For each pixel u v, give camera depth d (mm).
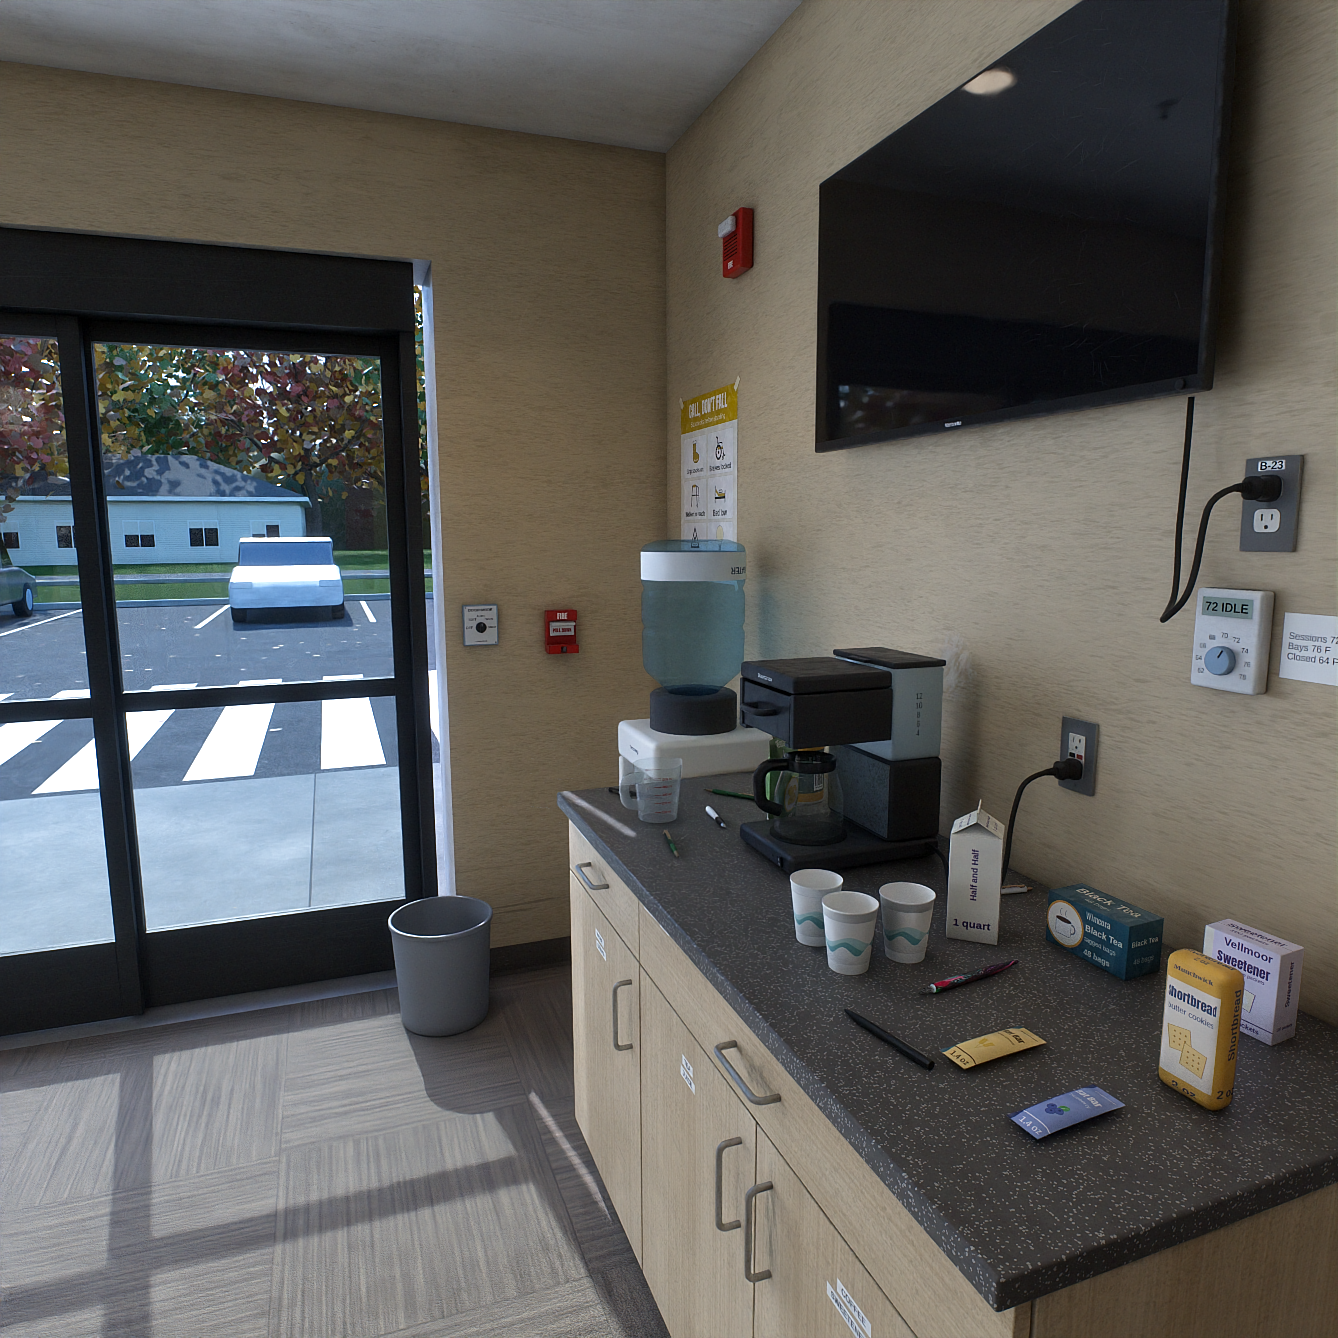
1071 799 1441
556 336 2869
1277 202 1076
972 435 1614
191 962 2886
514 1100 2403
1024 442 1495
